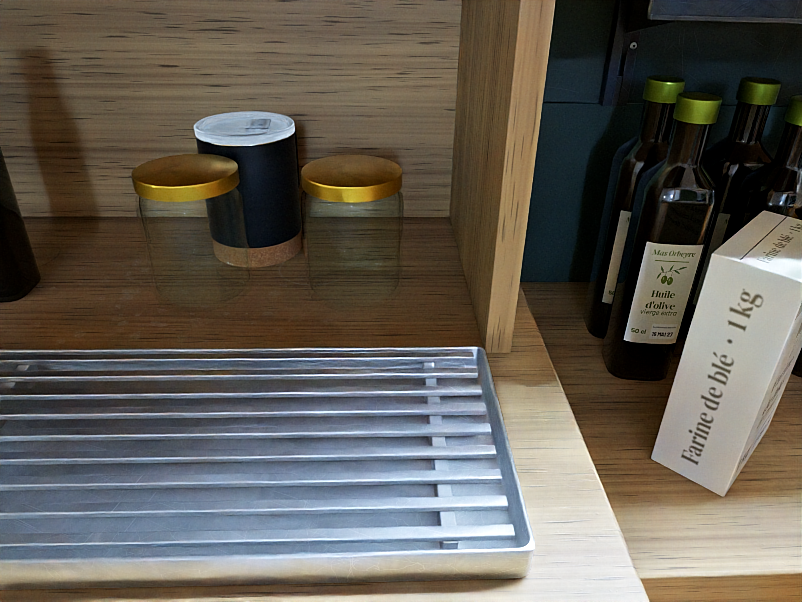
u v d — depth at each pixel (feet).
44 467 1.159
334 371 1.333
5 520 1.053
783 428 1.806
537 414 1.341
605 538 1.066
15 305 1.678
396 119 2.075
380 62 1.981
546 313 2.334
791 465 1.677
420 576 0.975
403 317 1.669
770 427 1.808
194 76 1.978
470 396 1.368
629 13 2.037
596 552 1.041
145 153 2.096
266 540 0.959
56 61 1.936
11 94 1.980
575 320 2.295
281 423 1.279
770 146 2.289
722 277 1.371
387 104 2.049
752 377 1.406
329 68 1.984
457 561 0.960
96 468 1.160
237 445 1.221
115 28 1.897
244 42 1.933
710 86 2.169
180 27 1.903
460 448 1.140
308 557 0.940
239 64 1.966
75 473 1.148
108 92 1.991
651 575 1.379
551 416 1.336
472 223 1.716
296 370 1.333
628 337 1.906
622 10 1.988
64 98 1.994
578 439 1.276
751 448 1.640
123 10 1.872
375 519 1.074
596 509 1.120
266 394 1.266
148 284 1.793
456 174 2.060
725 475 1.542
